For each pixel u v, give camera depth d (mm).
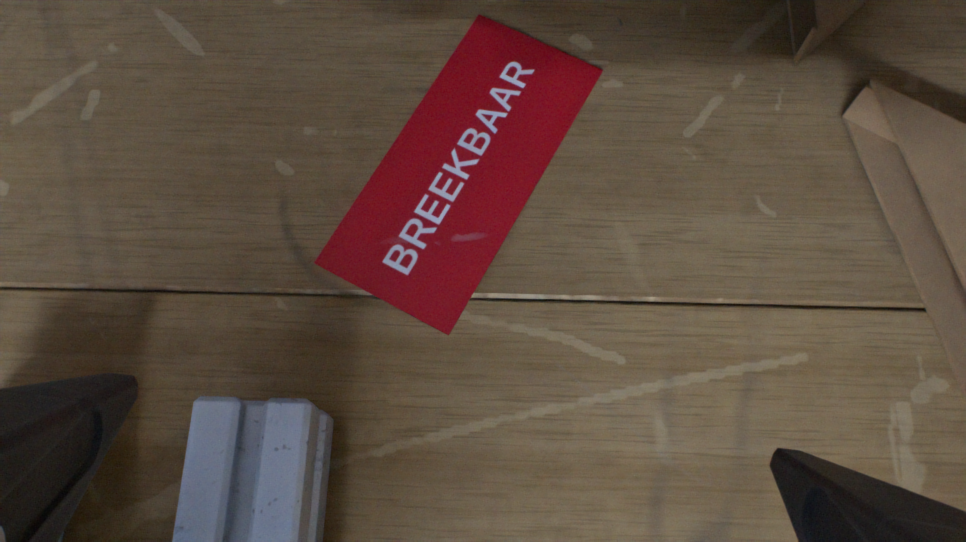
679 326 225
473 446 214
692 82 252
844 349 221
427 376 221
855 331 223
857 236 233
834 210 236
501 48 256
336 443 215
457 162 242
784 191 239
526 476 211
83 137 249
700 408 216
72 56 259
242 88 254
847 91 250
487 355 222
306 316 227
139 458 214
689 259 232
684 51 257
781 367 220
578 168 243
